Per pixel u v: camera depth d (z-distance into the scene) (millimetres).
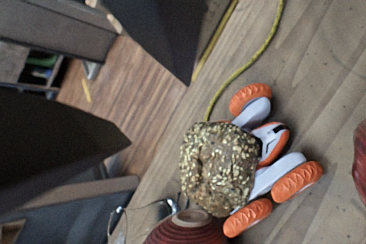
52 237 1596
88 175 1885
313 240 246
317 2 310
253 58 347
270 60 336
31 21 2450
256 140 262
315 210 251
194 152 246
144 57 2453
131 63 2613
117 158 2310
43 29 2548
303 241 252
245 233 297
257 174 252
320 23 300
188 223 257
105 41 3028
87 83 3361
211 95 396
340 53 274
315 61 292
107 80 2928
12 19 2347
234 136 244
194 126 273
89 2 1326
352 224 228
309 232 250
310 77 291
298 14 324
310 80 290
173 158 420
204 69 424
